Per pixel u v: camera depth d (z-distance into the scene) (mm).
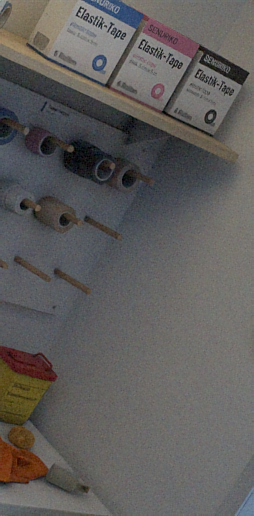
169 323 2680
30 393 2766
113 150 2714
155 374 2673
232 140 2677
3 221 2637
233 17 2746
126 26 2341
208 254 2648
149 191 2817
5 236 2661
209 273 2634
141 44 2393
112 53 2354
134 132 2708
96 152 2581
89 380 2808
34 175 2623
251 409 2472
